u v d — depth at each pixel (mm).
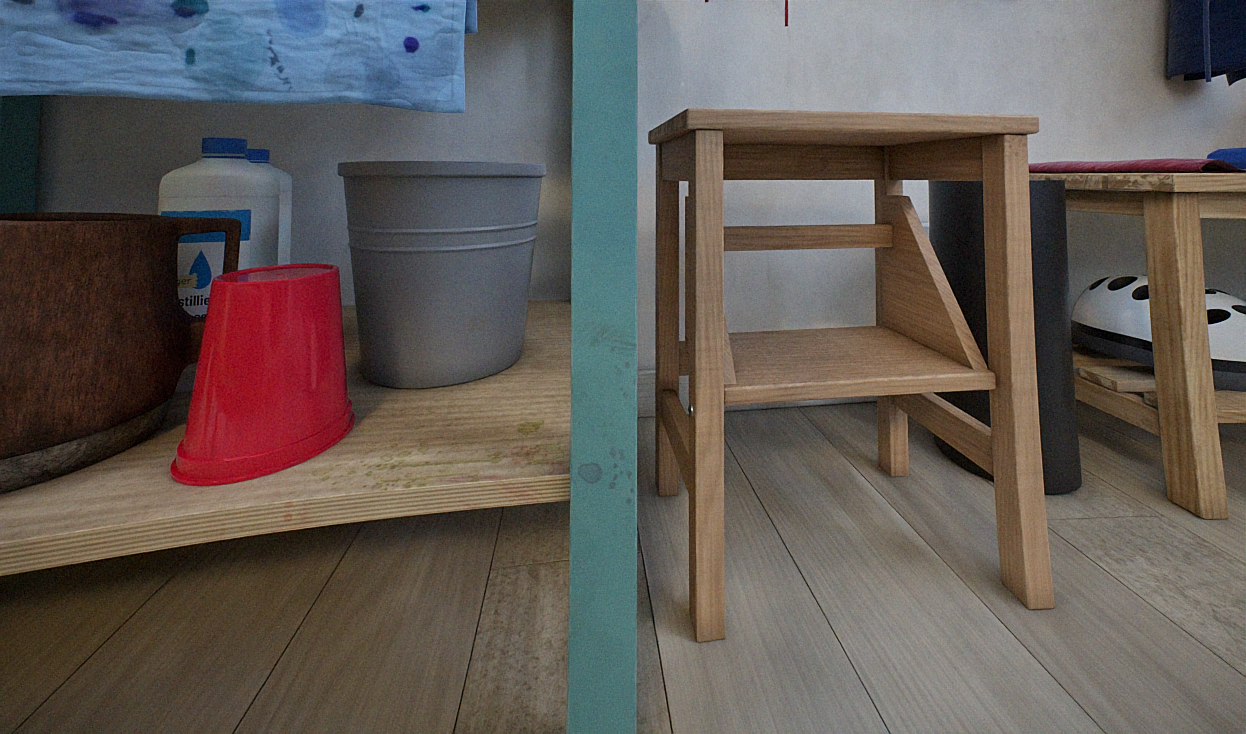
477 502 333
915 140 613
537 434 394
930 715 405
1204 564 572
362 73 323
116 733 407
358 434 395
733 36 928
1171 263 660
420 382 477
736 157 689
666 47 910
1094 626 488
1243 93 1075
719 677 425
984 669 441
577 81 337
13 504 331
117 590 534
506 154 864
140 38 311
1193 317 652
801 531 590
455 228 476
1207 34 901
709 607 456
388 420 417
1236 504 676
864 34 965
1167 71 1051
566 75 883
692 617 468
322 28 326
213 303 358
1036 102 1011
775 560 547
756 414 878
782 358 560
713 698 410
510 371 522
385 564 545
